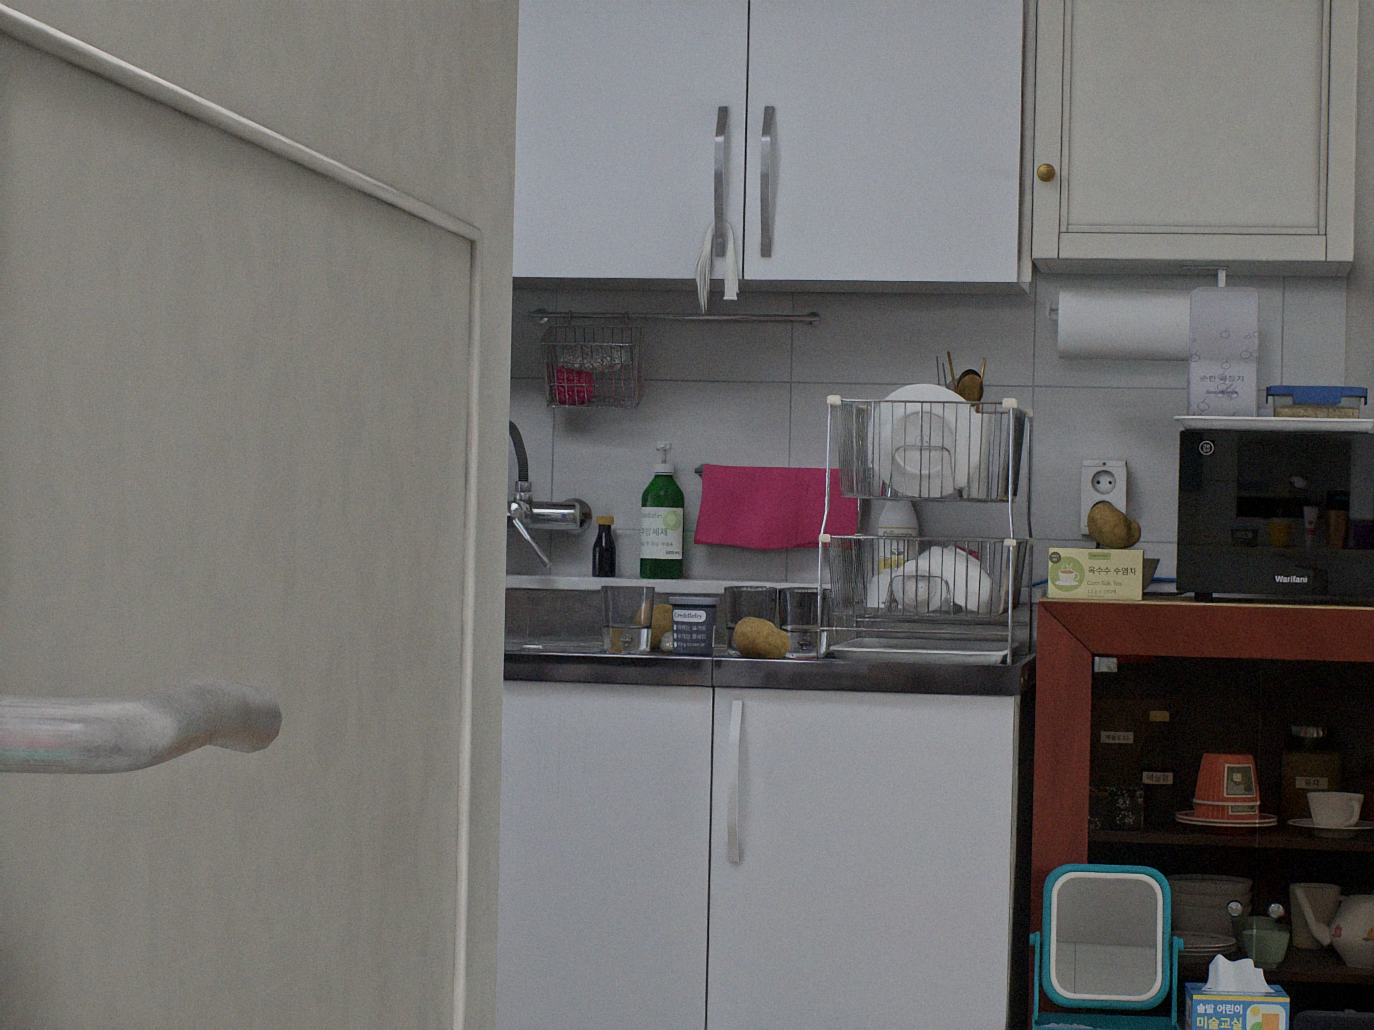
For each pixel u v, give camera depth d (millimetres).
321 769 1173
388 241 1261
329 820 1187
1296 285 5116
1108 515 4766
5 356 828
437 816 1379
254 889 1084
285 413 1110
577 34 5018
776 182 4964
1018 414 4853
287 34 1101
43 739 748
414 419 1316
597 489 5308
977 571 4739
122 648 932
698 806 4658
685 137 4989
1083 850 4691
